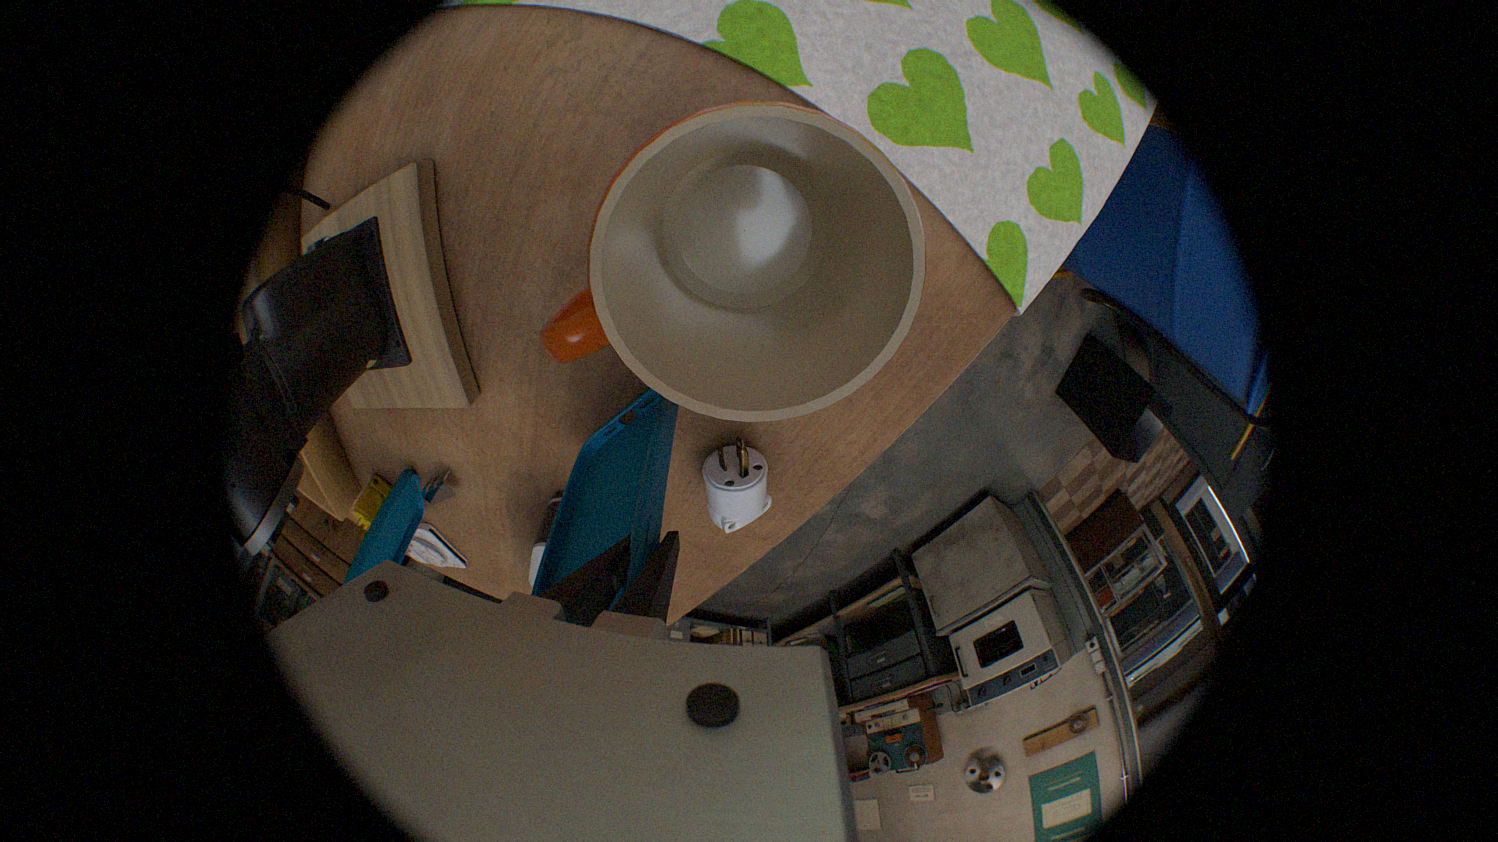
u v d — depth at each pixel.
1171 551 2.040
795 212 0.131
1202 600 1.218
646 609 0.069
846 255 0.114
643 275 0.103
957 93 0.087
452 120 0.077
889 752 1.488
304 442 0.068
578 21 0.061
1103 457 1.606
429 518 0.274
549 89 0.083
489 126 0.087
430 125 0.073
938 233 0.140
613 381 0.189
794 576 2.045
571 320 0.086
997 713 1.236
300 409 0.063
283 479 0.050
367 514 0.197
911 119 0.100
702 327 0.127
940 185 0.121
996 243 0.136
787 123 0.053
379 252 0.095
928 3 0.052
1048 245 0.129
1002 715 1.201
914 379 0.199
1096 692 0.790
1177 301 0.254
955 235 0.140
